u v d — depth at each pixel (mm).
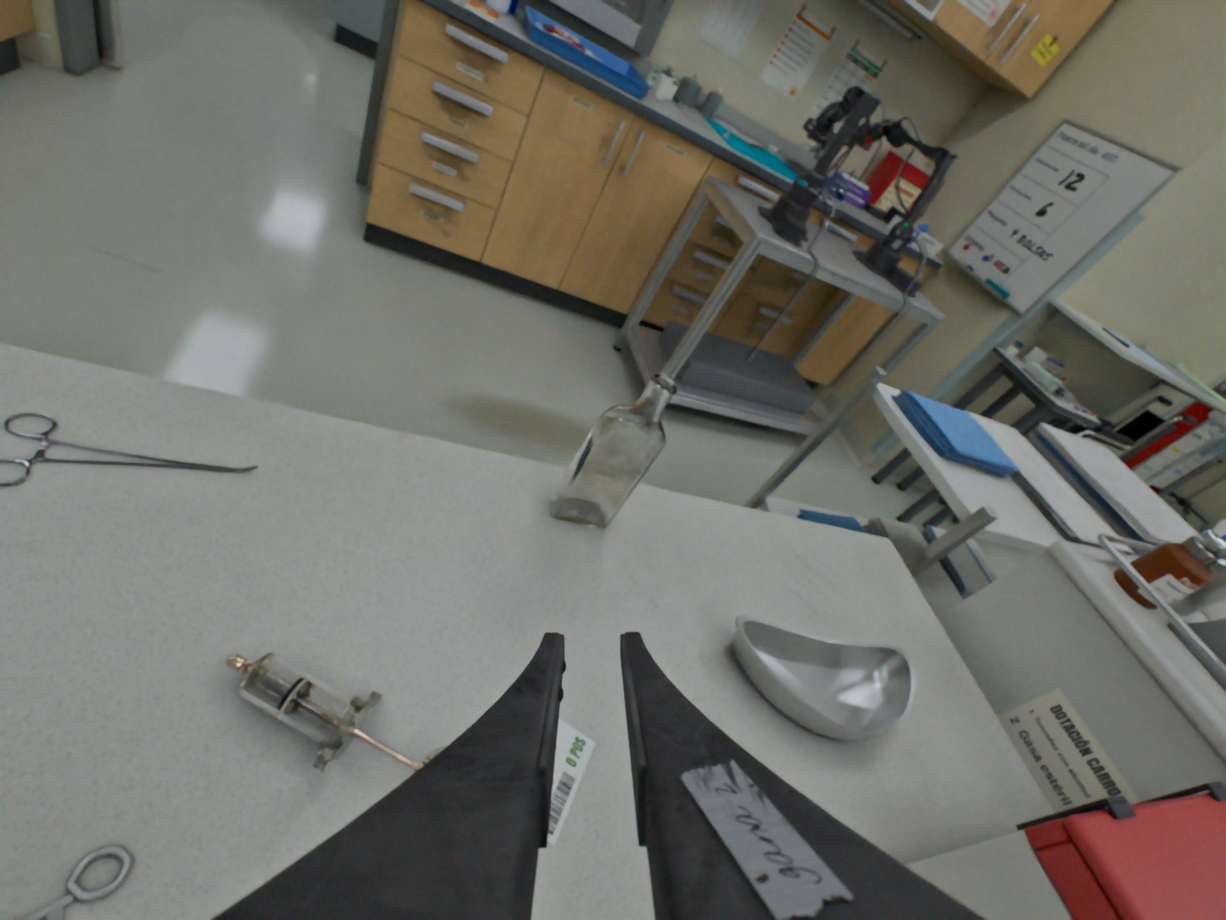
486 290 2430
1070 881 399
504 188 2164
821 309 2762
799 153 2753
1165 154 1972
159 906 314
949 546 909
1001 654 811
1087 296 2260
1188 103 1943
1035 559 794
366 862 61
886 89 2618
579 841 430
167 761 357
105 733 353
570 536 640
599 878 419
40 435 456
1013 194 2425
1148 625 696
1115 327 2406
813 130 2222
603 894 413
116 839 324
